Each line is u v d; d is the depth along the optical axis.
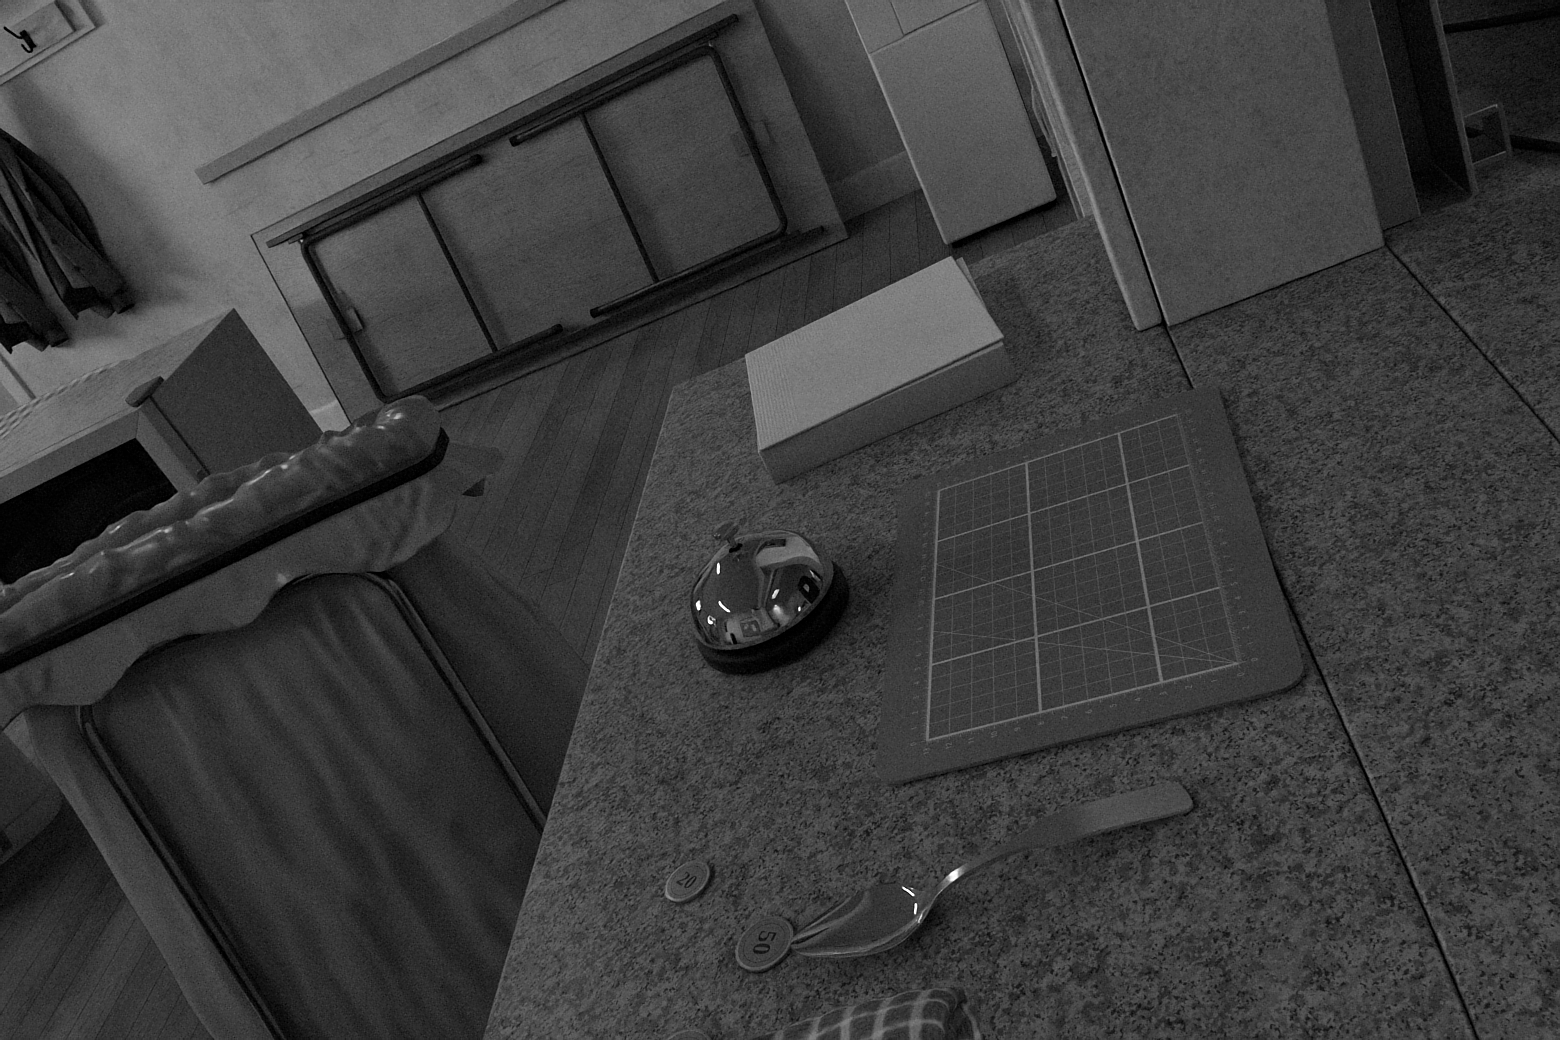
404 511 1.215
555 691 1.323
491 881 1.357
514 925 1.376
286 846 1.357
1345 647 0.508
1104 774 0.510
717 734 0.643
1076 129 0.719
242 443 2.408
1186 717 0.515
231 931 1.398
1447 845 0.420
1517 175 0.734
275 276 4.350
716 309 4.020
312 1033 1.431
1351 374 0.652
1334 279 0.732
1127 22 0.681
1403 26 0.744
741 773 0.610
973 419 0.786
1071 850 0.487
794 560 0.664
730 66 3.888
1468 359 0.619
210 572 1.240
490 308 4.265
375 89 4.035
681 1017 0.506
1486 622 0.487
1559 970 0.371
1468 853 0.414
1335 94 0.693
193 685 1.309
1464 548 0.522
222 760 1.326
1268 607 0.540
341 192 4.215
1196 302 0.759
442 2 3.903
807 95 3.972
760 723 0.635
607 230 4.114
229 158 4.182
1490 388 0.595
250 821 1.347
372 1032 1.423
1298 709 0.494
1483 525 0.528
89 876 2.839
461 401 4.389
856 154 4.055
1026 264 0.935
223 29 3.986
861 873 0.525
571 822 0.638
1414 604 0.510
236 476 1.253
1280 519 0.587
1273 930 0.424
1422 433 0.591
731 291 4.094
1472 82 0.854
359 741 1.316
